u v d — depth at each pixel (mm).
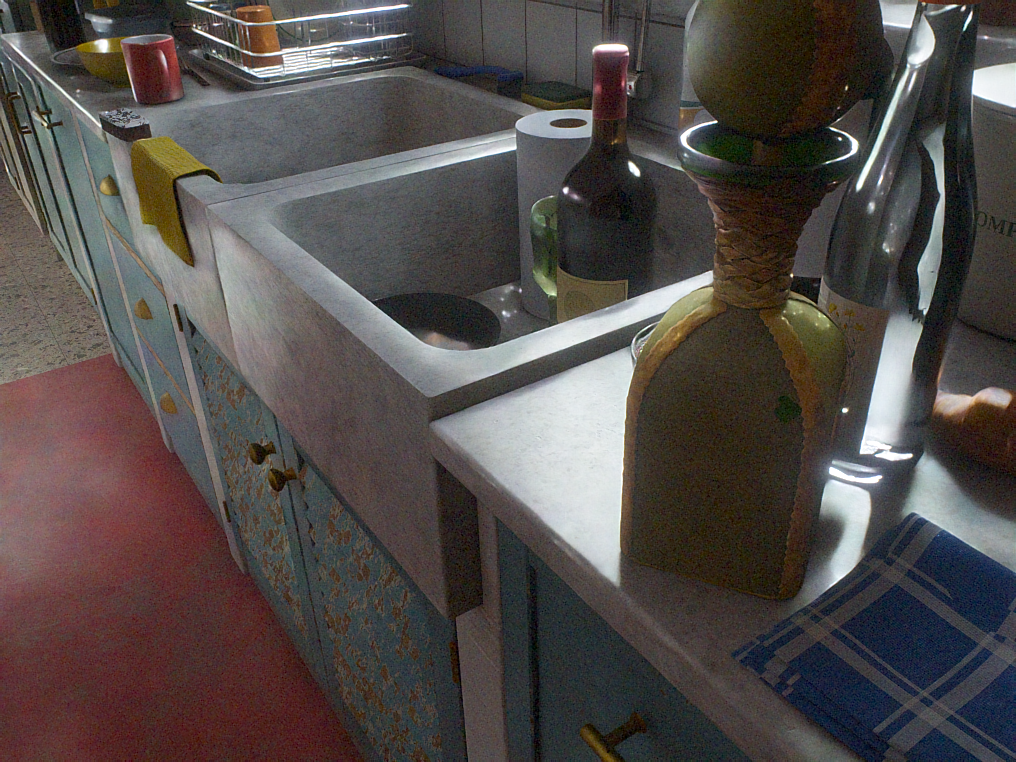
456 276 1150
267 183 1031
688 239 1055
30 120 2561
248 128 1423
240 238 893
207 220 985
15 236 3456
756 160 403
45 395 2414
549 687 689
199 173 1071
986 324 694
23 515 1971
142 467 2113
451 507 672
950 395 579
